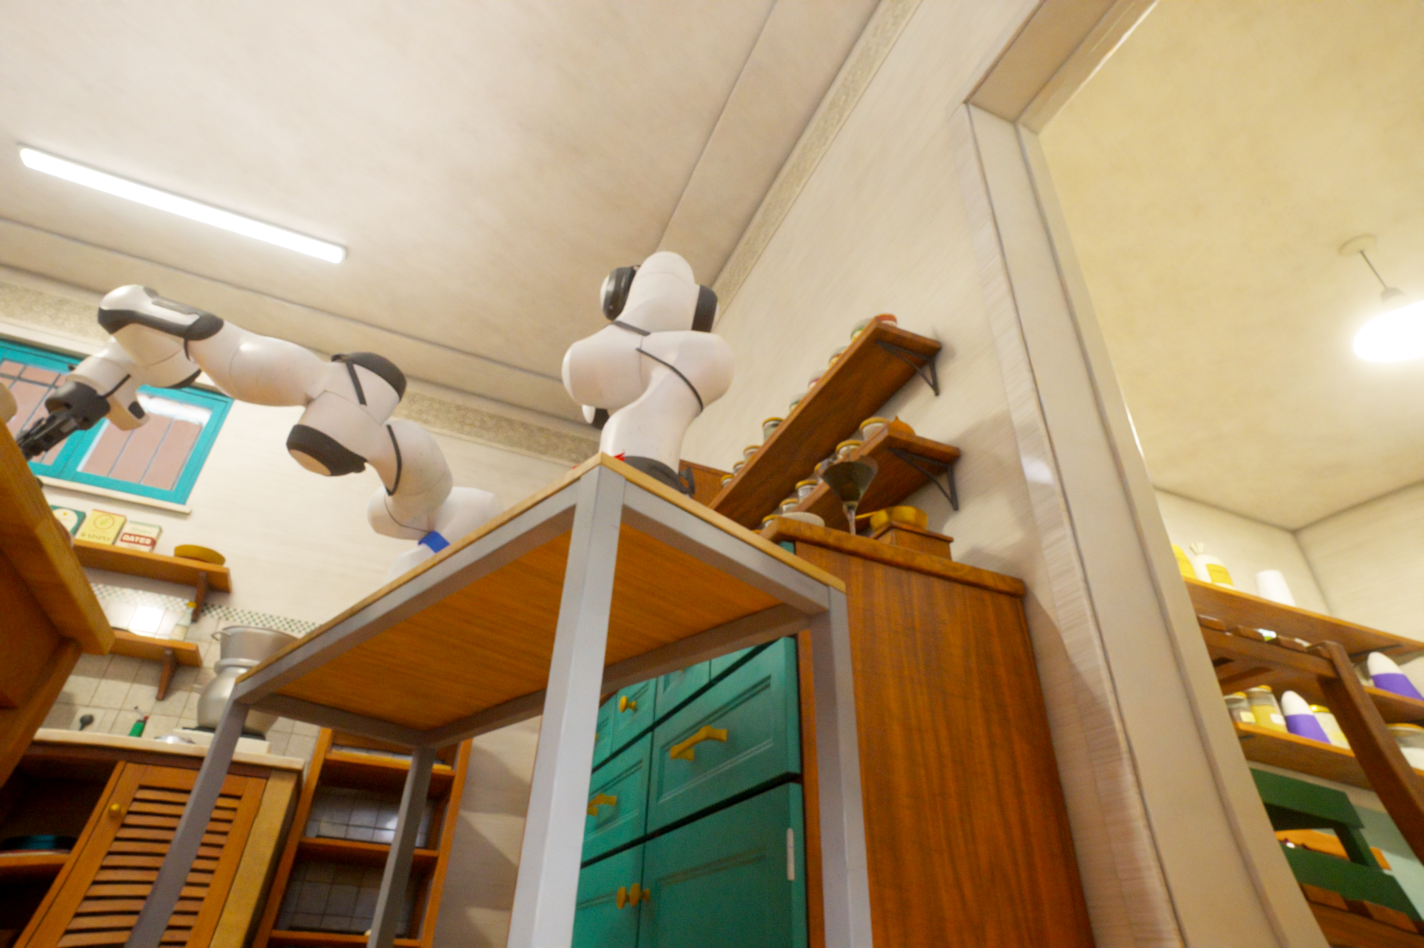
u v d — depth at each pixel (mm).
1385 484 4001
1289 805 1288
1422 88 2426
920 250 1925
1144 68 2366
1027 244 1655
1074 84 1845
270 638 2944
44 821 2824
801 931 918
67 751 2460
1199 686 1152
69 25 2859
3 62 3002
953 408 1629
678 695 1442
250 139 3166
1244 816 1057
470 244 3535
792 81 2820
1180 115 2479
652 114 2976
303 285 3804
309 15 2752
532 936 544
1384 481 3981
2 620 1305
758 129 2976
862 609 1179
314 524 3689
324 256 3577
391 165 3226
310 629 3450
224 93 3010
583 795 610
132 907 2343
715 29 2712
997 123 1898
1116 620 1176
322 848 2747
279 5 2731
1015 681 1218
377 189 3326
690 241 3416
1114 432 1401
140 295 1336
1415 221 2775
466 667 1253
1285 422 3651
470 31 2764
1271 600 3546
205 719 2791
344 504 3789
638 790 1531
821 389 1852
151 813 2922
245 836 2506
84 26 2855
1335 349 3263
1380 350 2727
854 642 1143
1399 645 3758
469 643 1168
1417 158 2595
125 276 3788
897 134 2214
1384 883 1277
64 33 2884
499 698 1373
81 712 3009
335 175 3282
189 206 3398
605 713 1859
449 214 3408
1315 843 2556
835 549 1218
